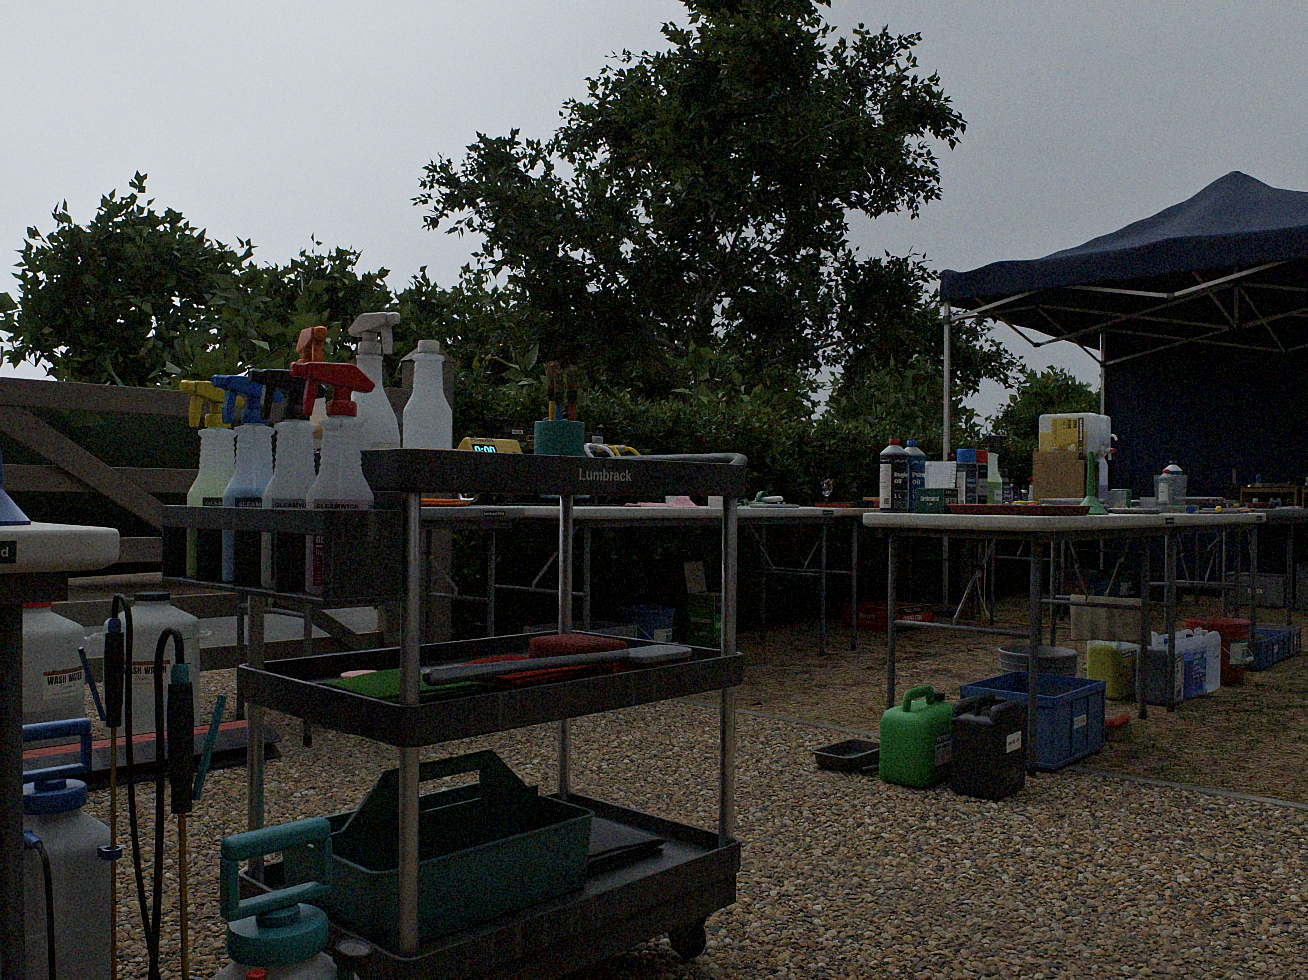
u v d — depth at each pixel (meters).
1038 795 2.842
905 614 6.412
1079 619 4.185
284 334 49.952
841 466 7.158
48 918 1.403
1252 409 8.733
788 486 6.580
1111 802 2.758
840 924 1.957
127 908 1.977
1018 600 8.497
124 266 44.820
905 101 18.637
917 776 2.887
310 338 1.574
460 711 1.361
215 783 2.862
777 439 6.749
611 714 3.883
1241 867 2.263
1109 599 4.109
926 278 23.149
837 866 2.283
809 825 2.572
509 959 1.420
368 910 1.393
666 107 19.741
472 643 1.928
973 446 8.206
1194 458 9.044
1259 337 8.700
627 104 23.340
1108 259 6.570
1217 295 8.505
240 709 3.617
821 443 6.928
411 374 4.499
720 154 19.764
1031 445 9.412
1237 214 6.796
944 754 2.959
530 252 21.066
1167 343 9.200
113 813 1.521
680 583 5.899
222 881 1.044
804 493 6.623
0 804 1.087
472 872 1.490
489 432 4.980
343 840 1.485
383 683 1.529
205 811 2.610
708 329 21.780
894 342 25.992
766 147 19.632
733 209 18.996
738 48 17.793
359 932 1.411
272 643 4.017
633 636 4.734
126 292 44.406
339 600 1.234
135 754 2.872
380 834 1.530
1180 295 6.508
